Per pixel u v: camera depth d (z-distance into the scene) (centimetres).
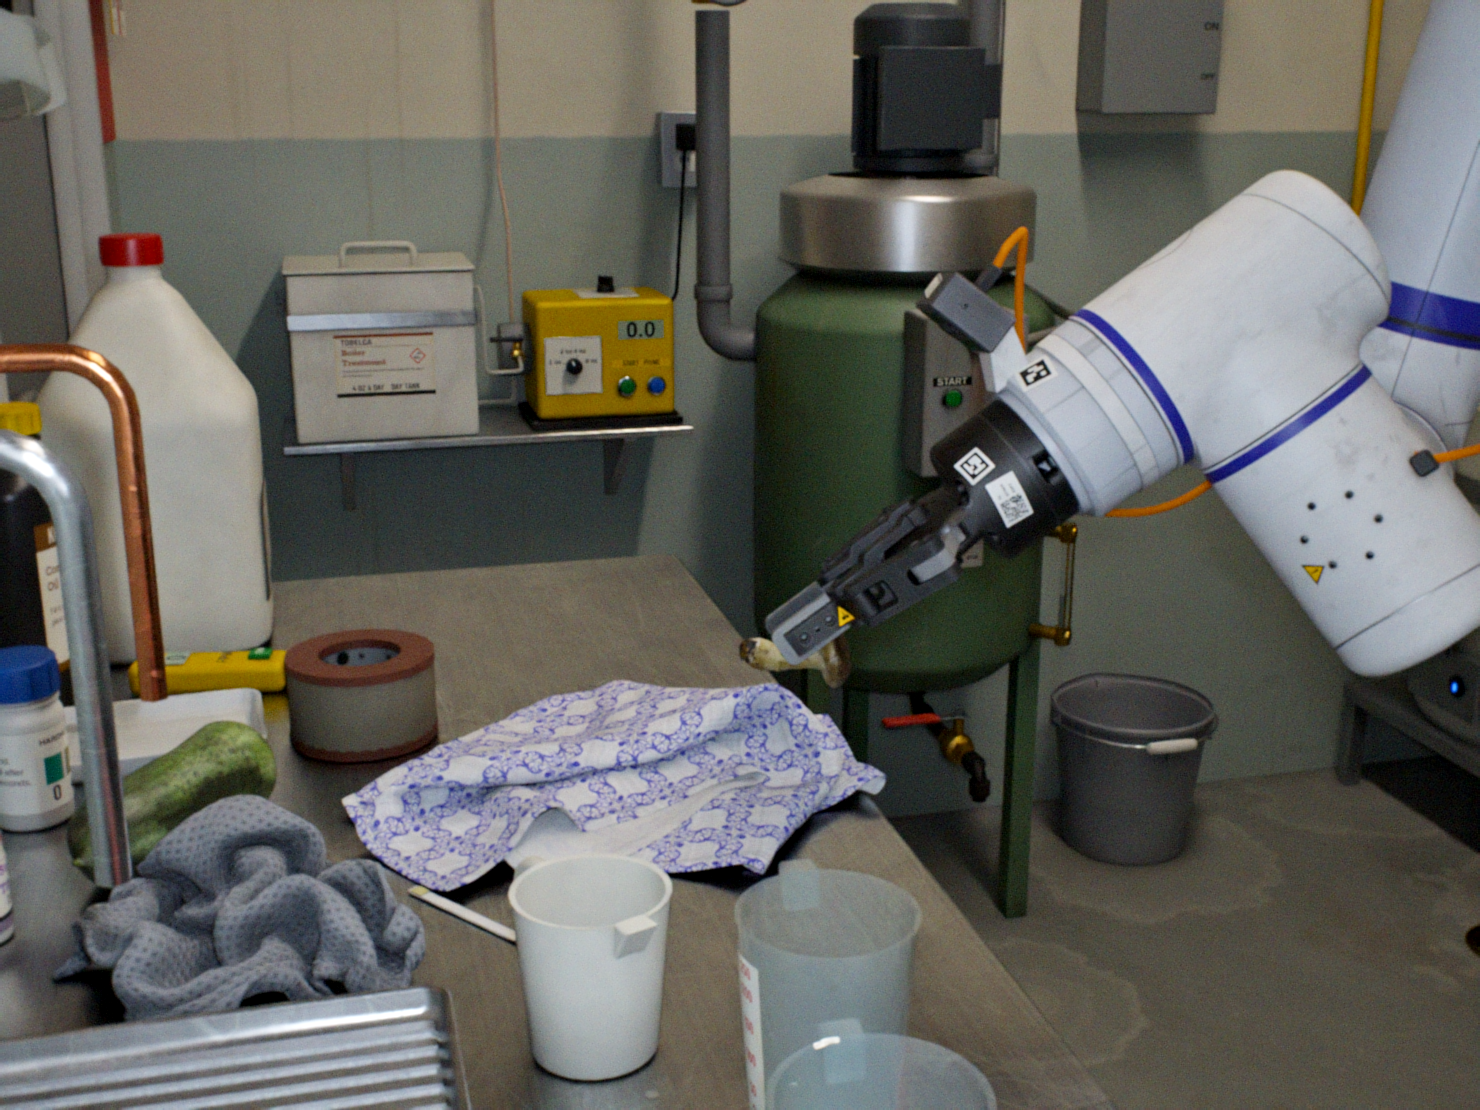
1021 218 235.7
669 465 275.7
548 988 68.6
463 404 242.2
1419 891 277.0
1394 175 93.5
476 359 262.9
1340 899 274.3
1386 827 300.7
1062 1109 68.0
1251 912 270.0
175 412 115.4
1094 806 284.3
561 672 117.9
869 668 243.1
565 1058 69.6
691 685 115.4
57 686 92.7
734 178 265.7
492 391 264.9
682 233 265.9
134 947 73.2
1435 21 91.5
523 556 273.4
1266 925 265.8
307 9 243.0
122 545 116.5
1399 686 313.9
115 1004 75.6
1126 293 86.3
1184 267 85.4
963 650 243.1
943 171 239.3
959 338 88.3
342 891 79.8
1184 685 295.9
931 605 239.9
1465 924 266.2
